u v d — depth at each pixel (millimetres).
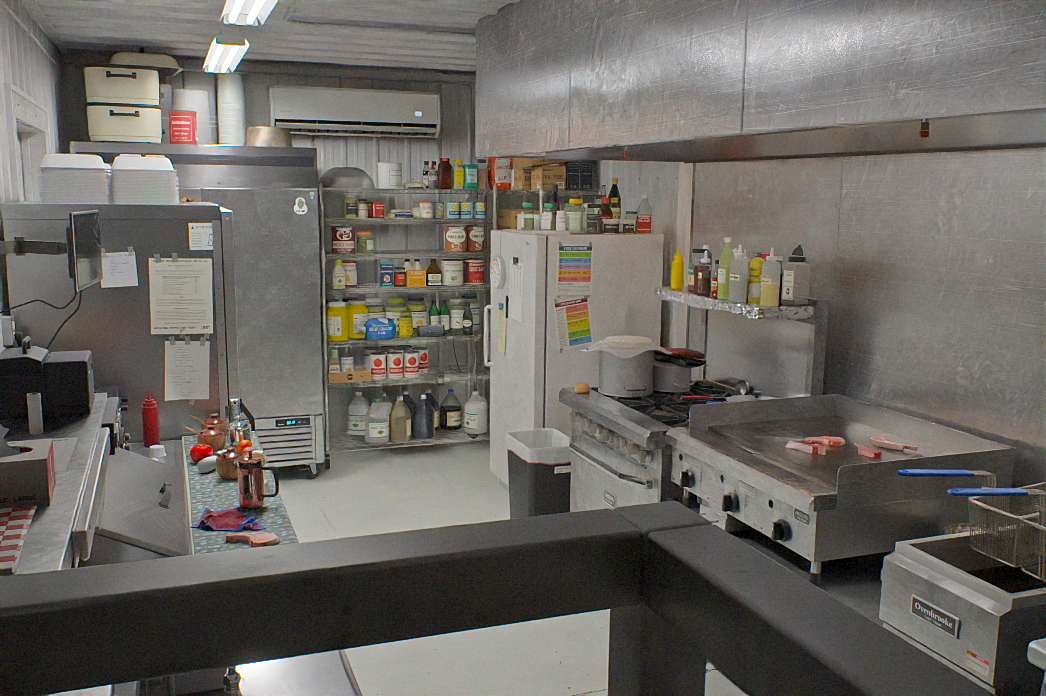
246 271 5808
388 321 6513
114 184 3534
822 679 219
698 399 4527
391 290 6610
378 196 6860
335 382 6452
